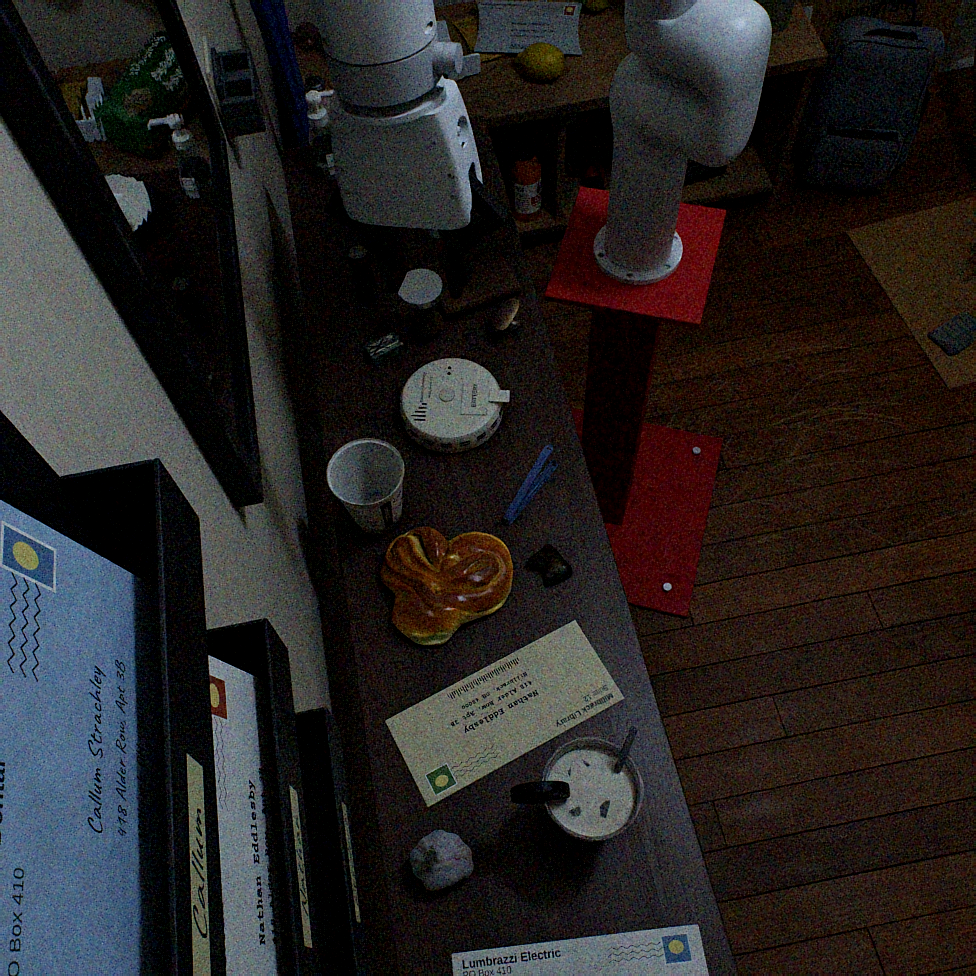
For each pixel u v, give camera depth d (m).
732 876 1.709
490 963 0.941
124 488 0.459
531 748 1.038
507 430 1.237
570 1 2.177
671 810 1.003
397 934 0.959
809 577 1.973
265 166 1.667
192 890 0.373
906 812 1.747
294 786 0.608
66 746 0.362
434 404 1.218
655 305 1.346
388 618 1.121
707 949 0.939
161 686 0.436
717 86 1.024
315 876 0.797
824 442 2.124
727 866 1.717
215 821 0.422
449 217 0.715
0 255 0.435
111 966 0.349
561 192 2.274
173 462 0.658
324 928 0.778
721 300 2.329
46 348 0.467
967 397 2.162
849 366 2.218
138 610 0.438
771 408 2.174
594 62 2.076
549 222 2.358
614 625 1.103
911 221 2.412
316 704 1.056
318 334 1.328
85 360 0.520
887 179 2.403
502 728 1.050
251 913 0.539
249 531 0.874
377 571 1.151
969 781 1.768
